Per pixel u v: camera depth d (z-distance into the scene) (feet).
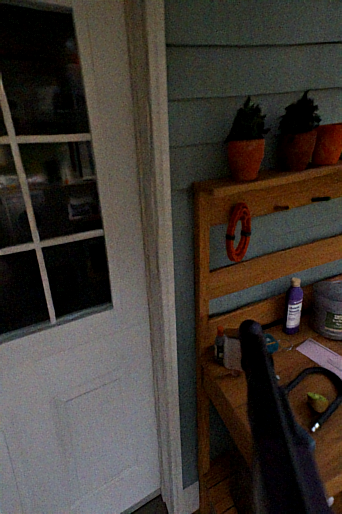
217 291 3.447
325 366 3.297
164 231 2.921
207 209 2.983
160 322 3.367
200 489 4.462
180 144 2.832
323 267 4.345
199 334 3.490
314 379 3.152
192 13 2.561
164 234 2.932
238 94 2.941
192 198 3.090
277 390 1.856
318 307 3.709
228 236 3.042
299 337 3.746
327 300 3.568
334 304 3.529
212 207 3.064
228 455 4.467
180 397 3.880
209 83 2.789
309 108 2.867
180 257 3.224
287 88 3.166
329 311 3.598
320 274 4.352
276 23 2.911
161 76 2.469
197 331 3.539
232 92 2.909
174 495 4.234
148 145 2.716
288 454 1.404
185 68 2.665
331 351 3.501
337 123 3.328
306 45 3.146
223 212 3.144
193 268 3.370
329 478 2.340
